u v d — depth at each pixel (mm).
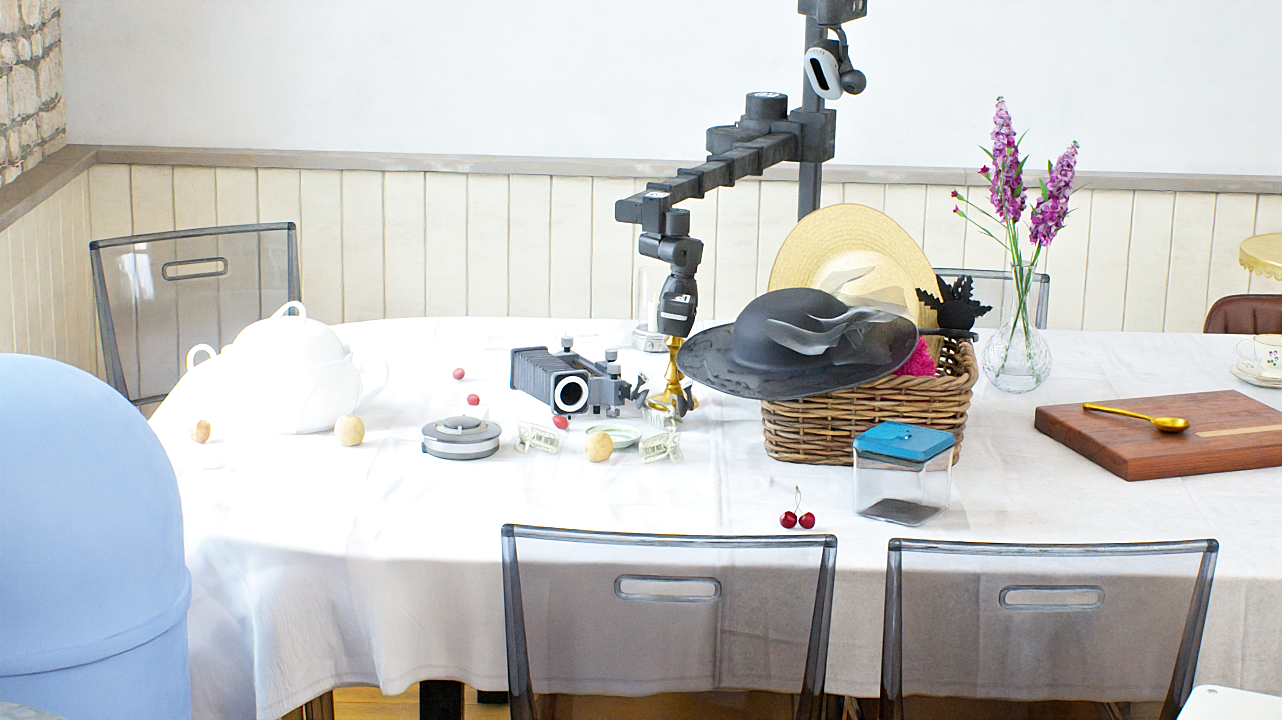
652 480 3444
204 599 3236
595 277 5067
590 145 5031
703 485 3427
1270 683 3168
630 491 3391
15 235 4432
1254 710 2374
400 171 4992
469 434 3513
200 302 5063
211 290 5056
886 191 5030
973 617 3139
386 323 4312
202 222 5014
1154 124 5045
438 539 3160
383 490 3361
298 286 5058
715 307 5096
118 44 4947
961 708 4473
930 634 3149
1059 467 3571
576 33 4963
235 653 3259
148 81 4971
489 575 3106
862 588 3120
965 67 5001
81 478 2750
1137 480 3510
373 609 3107
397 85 4985
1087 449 3610
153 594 2846
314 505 3286
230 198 5000
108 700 2808
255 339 3603
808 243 3750
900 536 3232
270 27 4945
